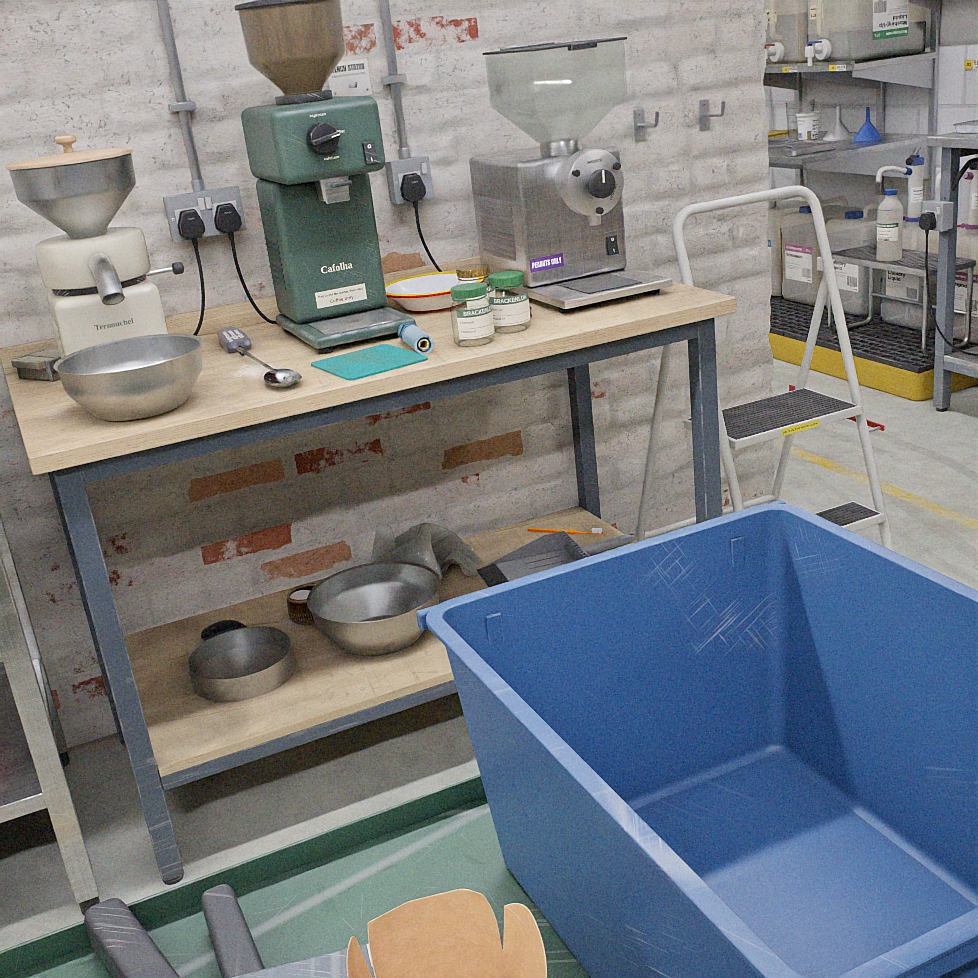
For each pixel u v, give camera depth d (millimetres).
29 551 2391
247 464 2534
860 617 801
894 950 454
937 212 3635
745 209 2876
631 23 2605
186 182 2302
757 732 904
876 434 3783
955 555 2930
